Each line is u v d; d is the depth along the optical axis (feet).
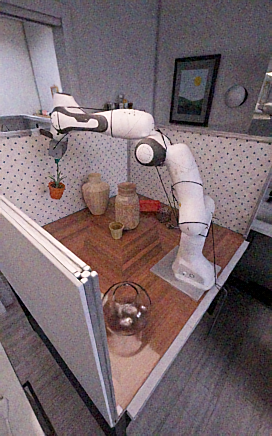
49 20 3.904
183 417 3.924
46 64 10.074
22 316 5.633
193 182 2.408
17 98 11.073
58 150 3.059
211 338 5.217
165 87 6.390
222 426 3.827
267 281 4.801
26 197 3.901
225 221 4.423
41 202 4.176
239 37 4.697
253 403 4.123
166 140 2.527
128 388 2.002
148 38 5.735
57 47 4.422
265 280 4.825
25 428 1.803
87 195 4.434
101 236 4.136
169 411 3.995
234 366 4.684
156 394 4.218
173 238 4.124
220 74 5.247
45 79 10.654
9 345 4.981
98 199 4.470
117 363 2.186
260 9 4.284
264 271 4.749
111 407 1.503
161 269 3.315
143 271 3.336
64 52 4.336
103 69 5.100
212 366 4.676
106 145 4.876
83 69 4.736
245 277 5.171
